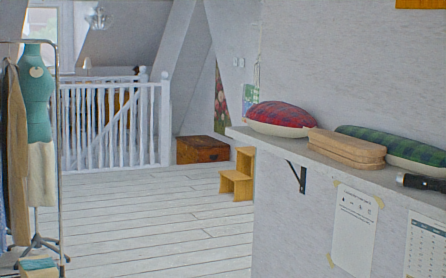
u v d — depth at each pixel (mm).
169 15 7752
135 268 4075
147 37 8697
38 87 3827
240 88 6181
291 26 1634
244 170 5938
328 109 1511
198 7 7090
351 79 1423
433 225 1216
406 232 1289
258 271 1884
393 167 1213
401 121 1283
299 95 1621
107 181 6171
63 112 6959
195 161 7124
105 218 5053
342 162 1229
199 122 8074
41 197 3960
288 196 1702
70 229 4766
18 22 7639
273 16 1712
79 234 4666
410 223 1275
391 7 1286
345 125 1381
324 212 1553
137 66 9305
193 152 7158
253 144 1475
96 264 4118
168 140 6793
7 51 8184
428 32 1197
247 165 5941
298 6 1598
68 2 8801
